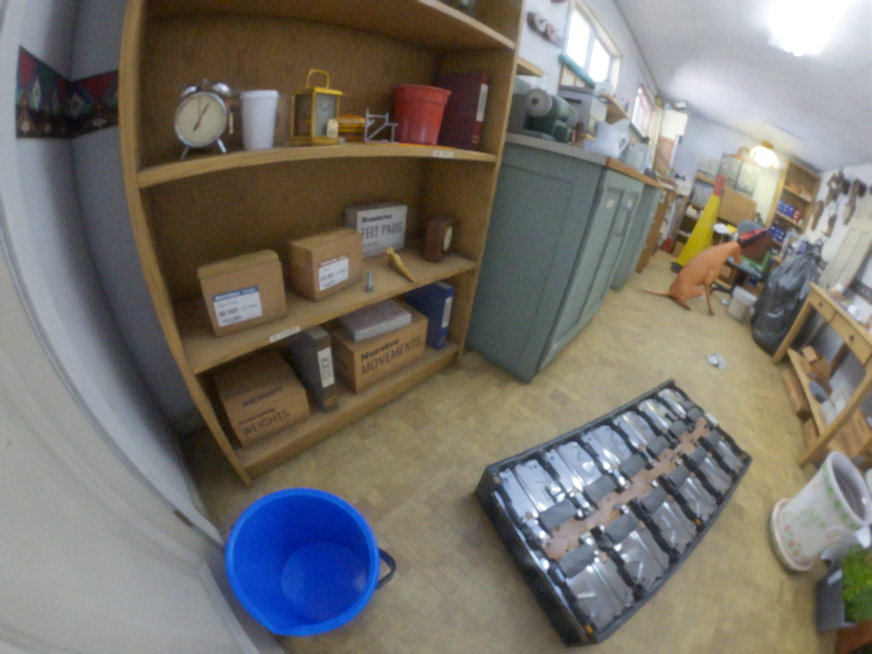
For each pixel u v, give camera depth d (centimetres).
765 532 60.1
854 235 108.2
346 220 89.3
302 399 78.9
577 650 43.5
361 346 87.4
